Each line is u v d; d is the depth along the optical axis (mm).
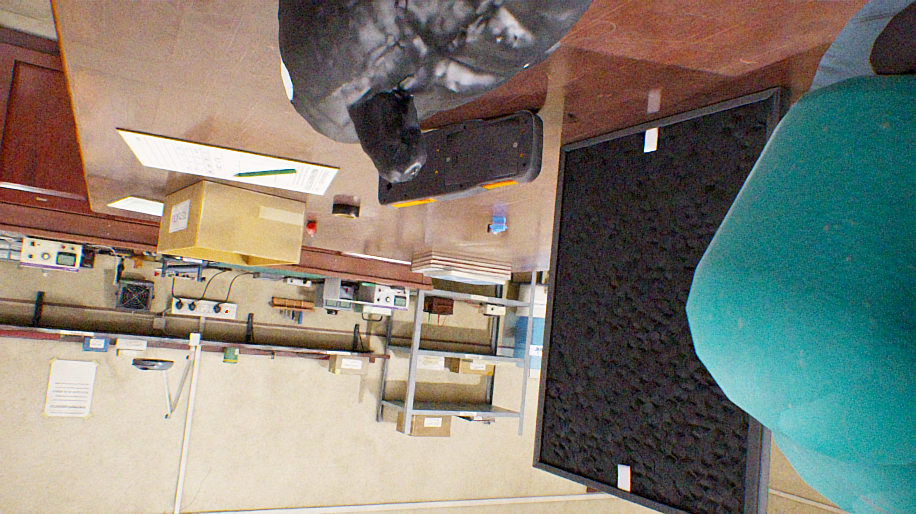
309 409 4049
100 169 1120
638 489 574
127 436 3532
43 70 2750
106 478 3476
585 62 502
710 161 555
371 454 4252
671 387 559
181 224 1191
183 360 3685
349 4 317
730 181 535
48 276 3366
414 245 1706
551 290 700
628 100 569
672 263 575
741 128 533
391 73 337
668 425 556
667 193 589
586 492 5177
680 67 494
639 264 606
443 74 342
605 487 601
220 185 1134
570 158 707
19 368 3292
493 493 4728
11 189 2681
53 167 2757
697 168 566
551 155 760
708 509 514
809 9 396
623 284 619
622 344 609
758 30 427
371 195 1104
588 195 676
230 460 3801
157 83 651
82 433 3425
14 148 2689
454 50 313
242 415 3842
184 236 1165
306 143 818
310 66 371
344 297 3921
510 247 1559
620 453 594
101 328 3482
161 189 1256
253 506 3861
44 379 3345
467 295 4131
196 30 517
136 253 3166
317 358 4059
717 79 508
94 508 3444
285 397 3975
